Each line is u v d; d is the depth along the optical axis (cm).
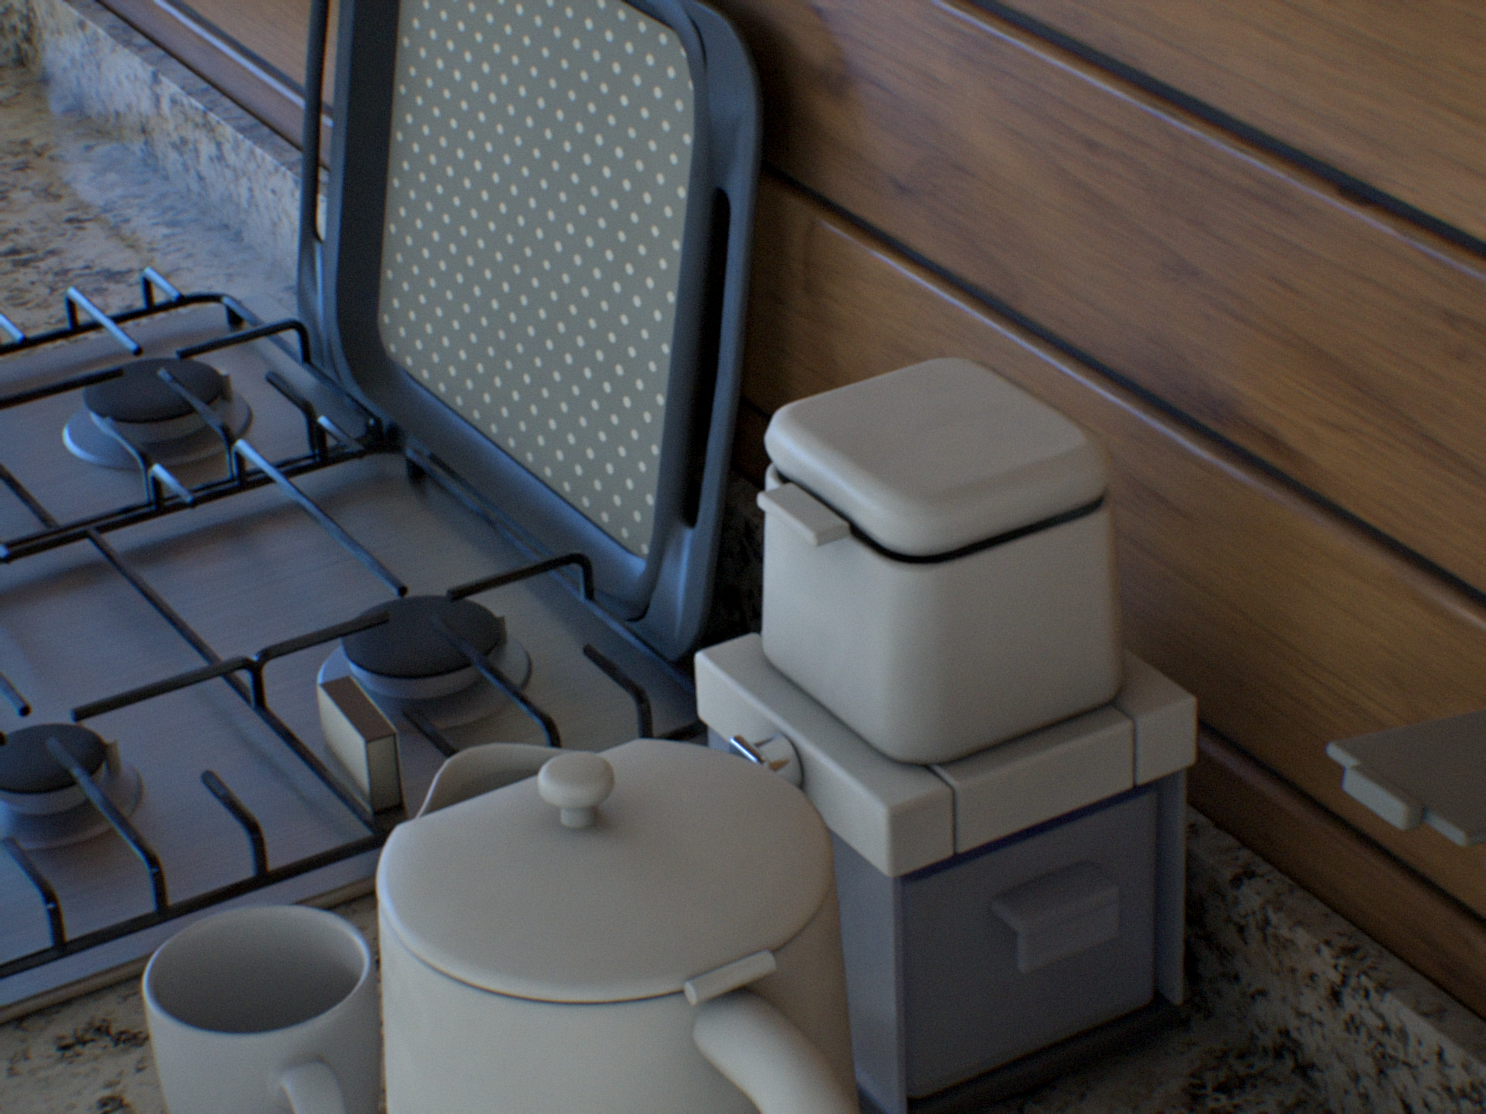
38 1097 144.0
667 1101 110.6
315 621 174.7
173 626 172.6
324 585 177.8
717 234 168.4
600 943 110.1
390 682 166.4
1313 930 138.0
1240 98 130.4
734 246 159.2
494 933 110.9
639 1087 110.2
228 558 180.6
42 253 216.5
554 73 175.0
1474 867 131.0
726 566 172.3
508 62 178.8
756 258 165.8
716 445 162.6
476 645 167.3
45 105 237.5
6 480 186.3
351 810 157.8
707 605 165.4
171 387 189.4
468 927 111.2
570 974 109.2
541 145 176.9
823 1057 107.6
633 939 110.2
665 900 111.7
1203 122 133.4
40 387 189.5
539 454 181.0
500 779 122.2
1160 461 141.4
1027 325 148.4
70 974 149.9
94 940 149.8
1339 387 130.0
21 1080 145.0
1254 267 132.5
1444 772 114.0
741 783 117.7
